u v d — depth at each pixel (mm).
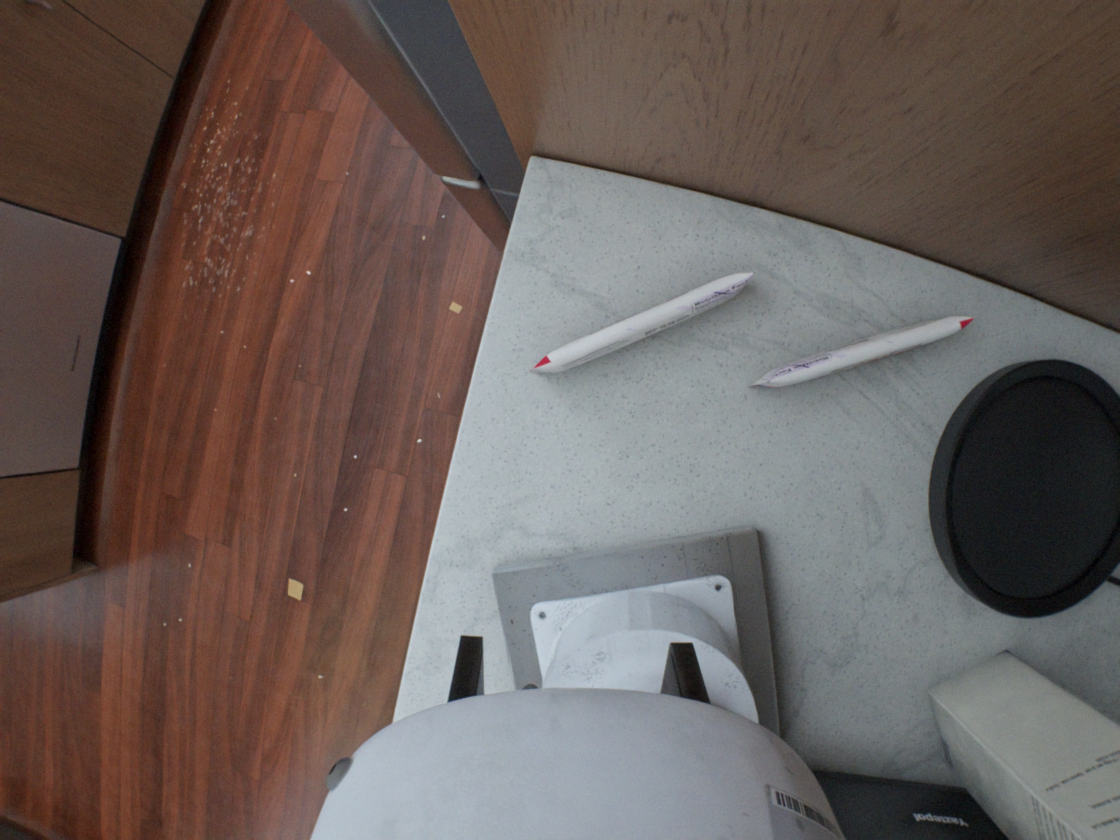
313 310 1382
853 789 360
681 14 209
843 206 346
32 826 1565
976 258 346
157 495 1447
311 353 1385
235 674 1436
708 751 68
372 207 1361
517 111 341
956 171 254
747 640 380
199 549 1436
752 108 267
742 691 307
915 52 183
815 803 67
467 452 414
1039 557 355
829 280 384
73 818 1541
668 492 400
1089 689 365
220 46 1401
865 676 387
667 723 72
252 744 1439
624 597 372
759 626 379
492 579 398
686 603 368
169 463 1440
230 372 1412
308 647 1408
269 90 1386
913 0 157
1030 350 368
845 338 384
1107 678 363
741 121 283
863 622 387
